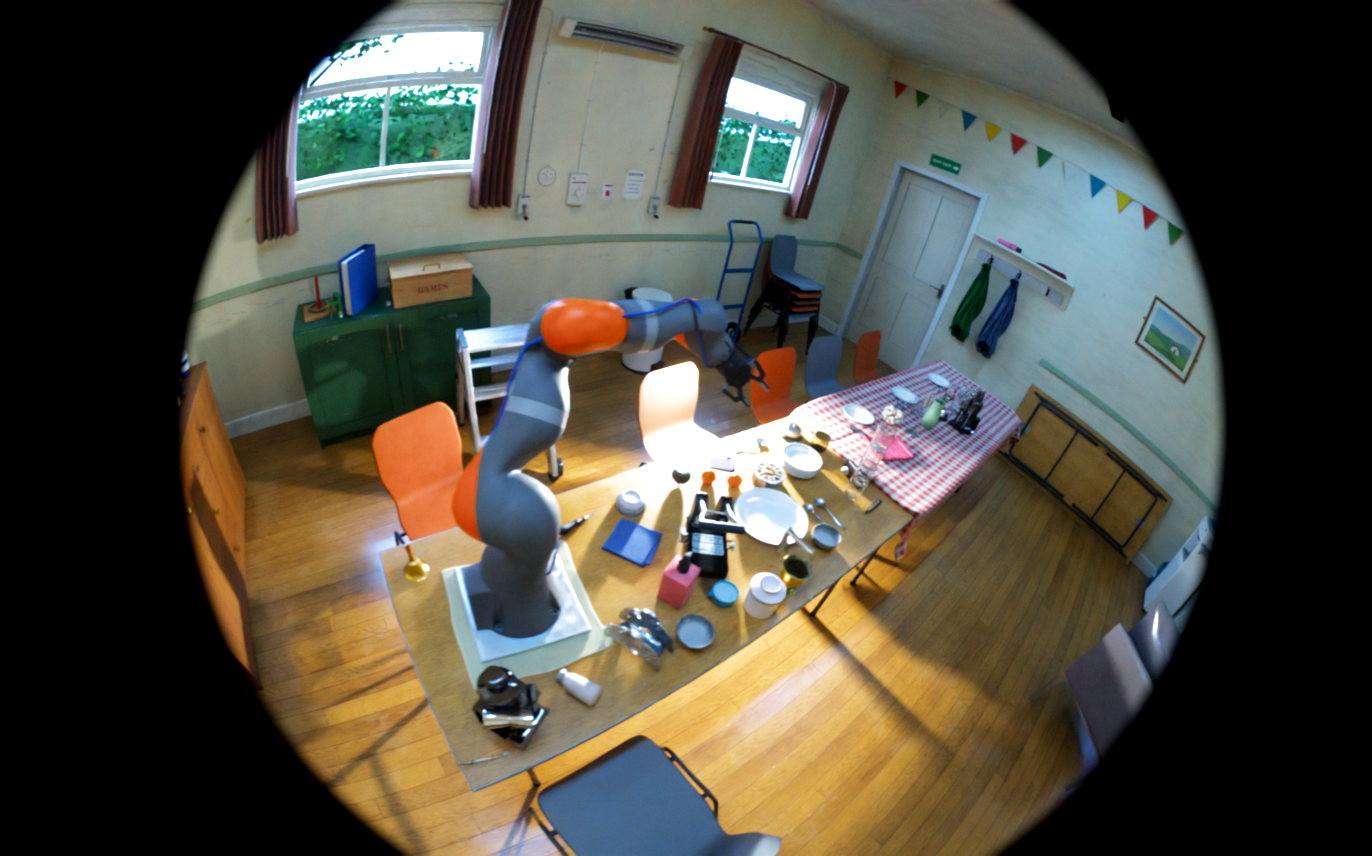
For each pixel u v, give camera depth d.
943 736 1.706
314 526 1.844
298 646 1.353
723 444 1.955
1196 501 2.431
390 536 1.969
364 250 2.010
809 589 1.438
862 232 4.646
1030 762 1.556
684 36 2.519
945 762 1.591
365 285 2.078
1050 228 3.138
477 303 2.452
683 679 1.114
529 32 1.881
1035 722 1.757
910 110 3.766
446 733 0.834
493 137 2.170
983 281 3.688
